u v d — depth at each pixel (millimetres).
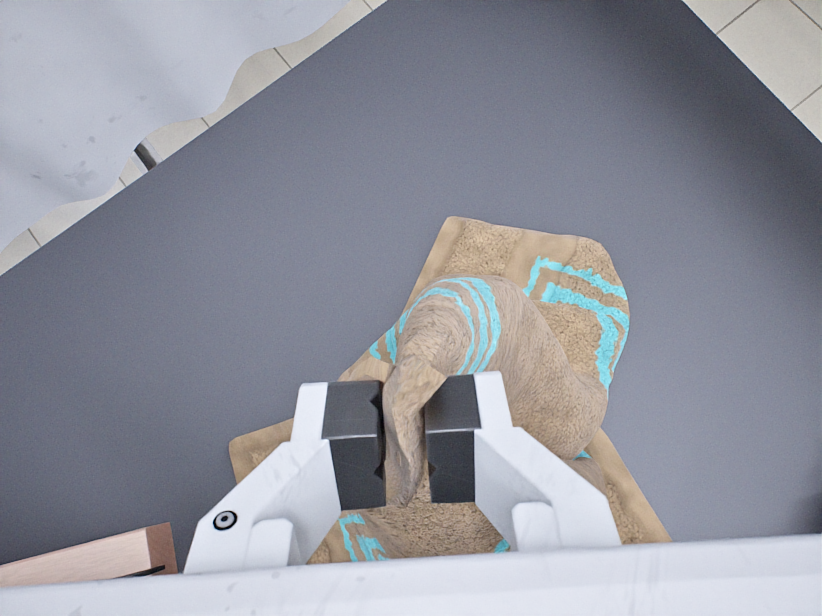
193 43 365
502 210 384
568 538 94
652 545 85
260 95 412
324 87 409
